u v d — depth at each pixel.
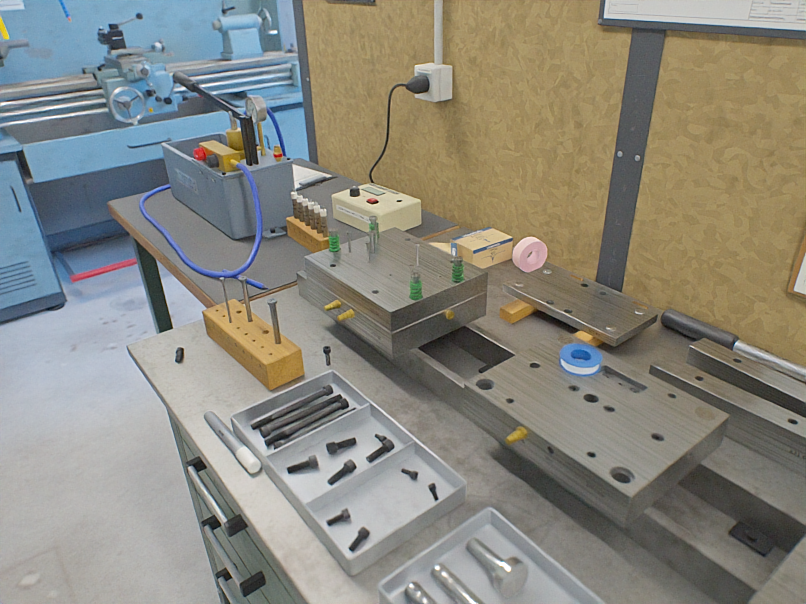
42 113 2.599
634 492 0.616
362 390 0.929
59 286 2.762
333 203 1.509
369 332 0.942
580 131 1.157
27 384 2.314
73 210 3.316
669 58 0.979
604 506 0.647
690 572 0.627
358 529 0.699
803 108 0.853
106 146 2.624
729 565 0.593
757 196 0.941
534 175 1.283
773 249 0.948
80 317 2.743
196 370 0.987
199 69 2.920
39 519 1.747
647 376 0.782
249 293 1.209
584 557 0.663
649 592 0.625
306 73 1.873
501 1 1.205
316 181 1.784
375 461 0.792
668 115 1.011
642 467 0.645
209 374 0.976
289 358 0.935
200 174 1.471
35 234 2.607
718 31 0.903
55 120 2.948
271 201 1.455
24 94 2.530
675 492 0.738
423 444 0.823
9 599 1.528
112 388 2.277
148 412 2.149
